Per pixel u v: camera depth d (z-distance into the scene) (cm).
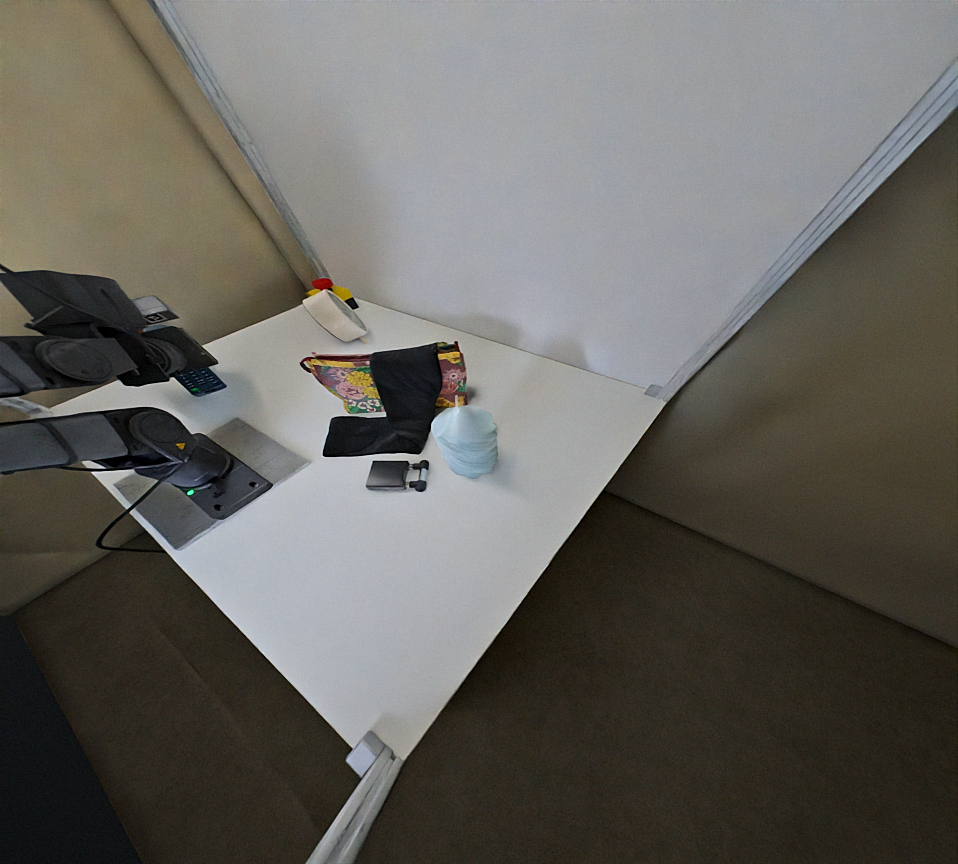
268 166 51.4
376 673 27.0
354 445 43.3
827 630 82.0
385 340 61.0
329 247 61.7
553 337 50.6
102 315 29.6
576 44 23.4
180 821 64.1
